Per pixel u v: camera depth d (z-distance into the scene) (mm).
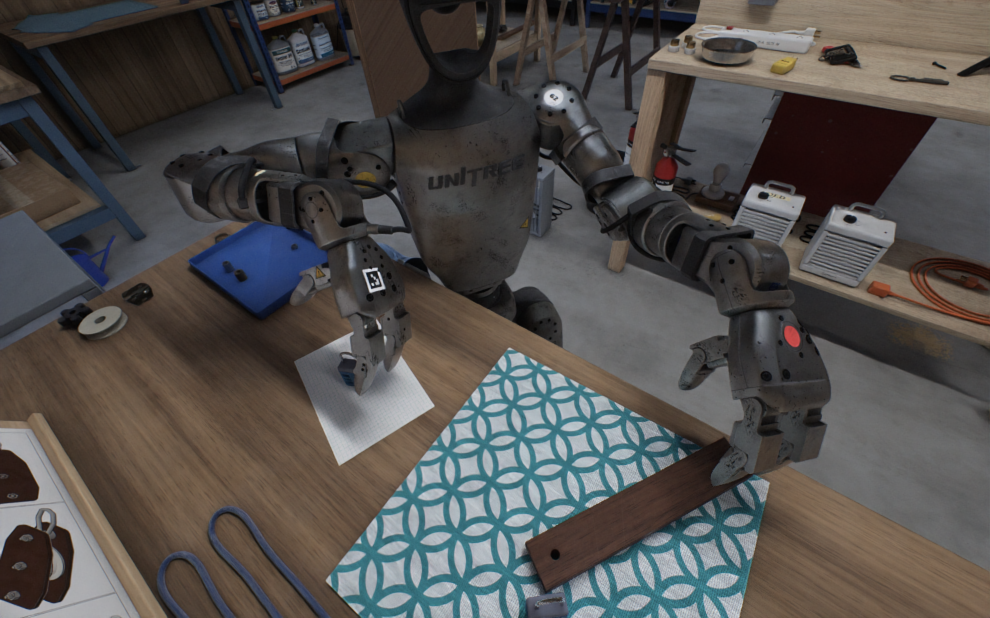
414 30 442
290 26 3936
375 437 498
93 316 642
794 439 361
